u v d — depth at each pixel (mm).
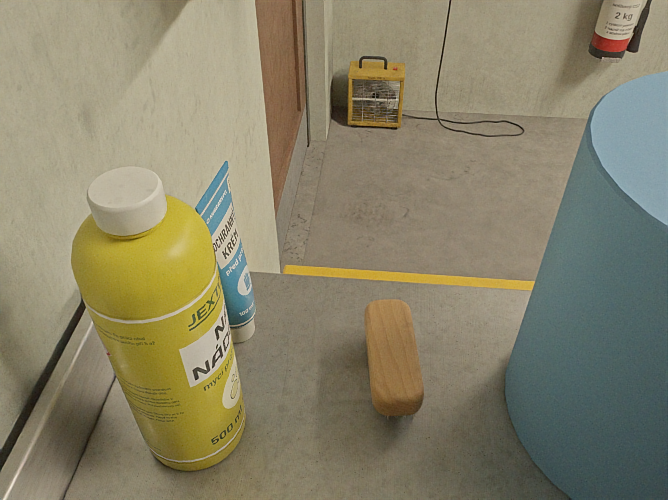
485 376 463
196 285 301
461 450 419
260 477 404
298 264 1755
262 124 1071
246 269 448
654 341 284
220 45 778
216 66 766
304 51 1940
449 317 505
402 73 2139
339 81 2323
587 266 306
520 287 1114
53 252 411
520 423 416
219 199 406
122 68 499
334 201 1963
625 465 342
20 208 371
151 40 555
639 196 269
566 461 377
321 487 399
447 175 2068
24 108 368
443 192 2000
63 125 414
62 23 404
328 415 438
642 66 2172
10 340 369
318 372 465
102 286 283
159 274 283
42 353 406
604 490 366
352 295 523
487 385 457
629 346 296
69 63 416
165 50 590
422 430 430
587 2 2038
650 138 303
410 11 2114
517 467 410
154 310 292
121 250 282
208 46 727
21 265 376
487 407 443
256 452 417
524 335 402
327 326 498
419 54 2219
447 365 470
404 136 2242
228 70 824
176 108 632
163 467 409
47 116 394
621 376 310
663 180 278
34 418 369
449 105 2350
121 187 281
